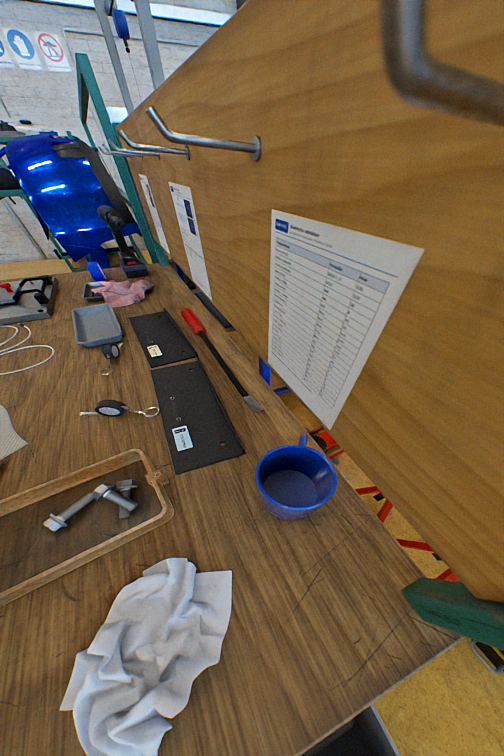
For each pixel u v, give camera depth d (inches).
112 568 10.76
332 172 5.43
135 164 26.28
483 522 5.57
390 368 6.19
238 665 8.69
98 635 8.55
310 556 11.06
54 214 39.62
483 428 4.73
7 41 93.04
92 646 8.30
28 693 8.25
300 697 8.17
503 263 3.54
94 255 74.90
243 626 9.41
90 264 33.37
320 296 7.50
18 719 7.87
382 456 7.97
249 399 17.56
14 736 7.64
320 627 9.39
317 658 8.81
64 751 7.44
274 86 5.89
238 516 12.30
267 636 9.21
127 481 12.75
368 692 8.24
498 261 3.58
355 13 3.91
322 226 6.30
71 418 16.99
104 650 8.25
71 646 9.04
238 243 11.23
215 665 8.69
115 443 15.48
